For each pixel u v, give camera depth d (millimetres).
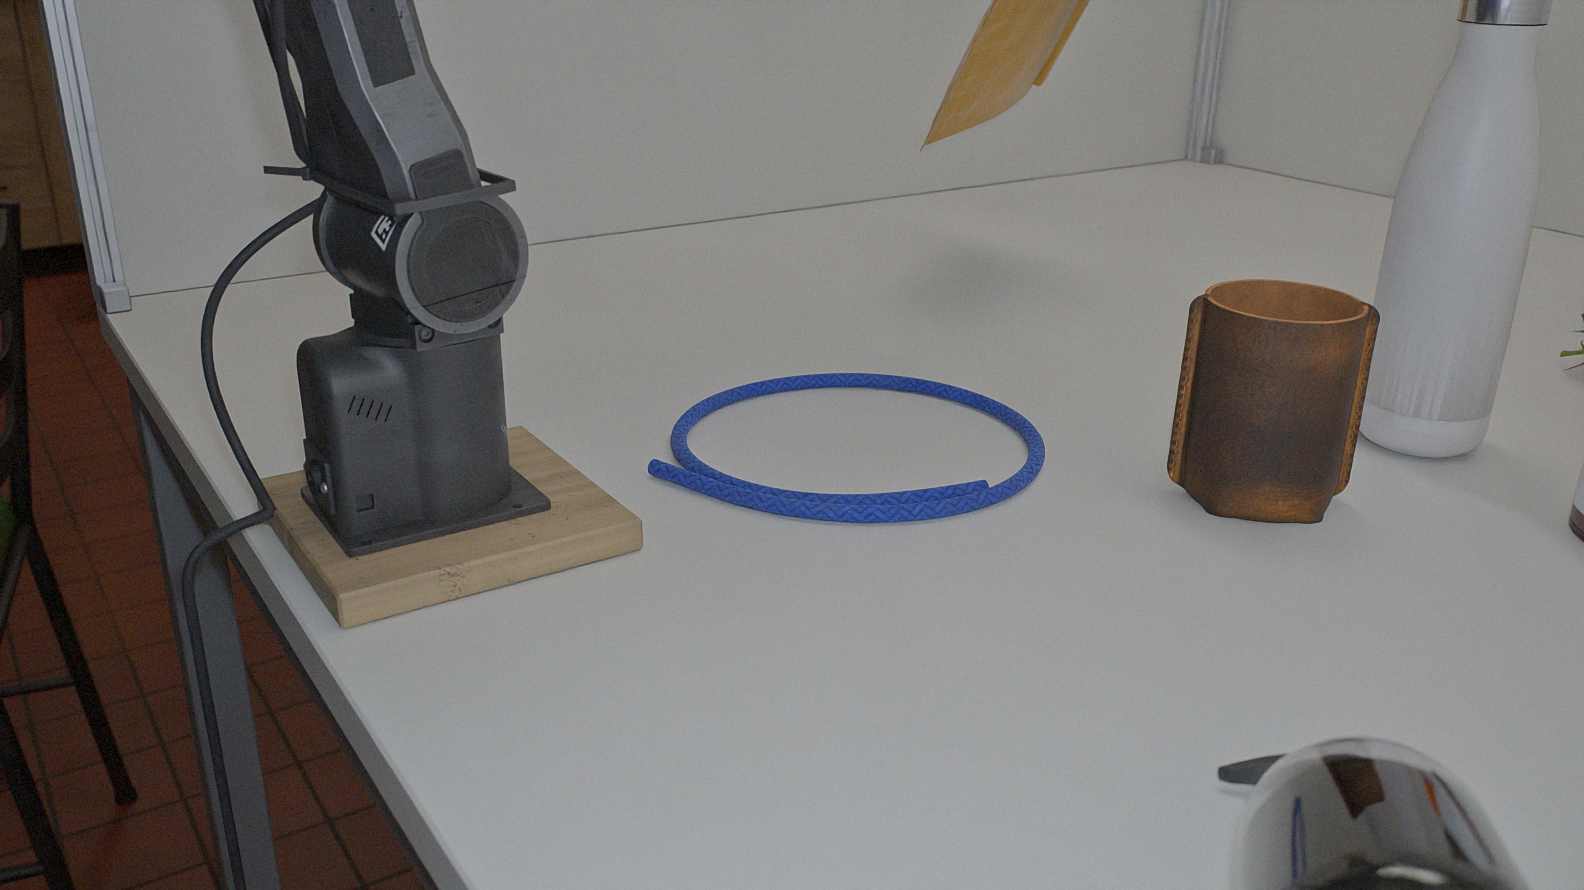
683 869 422
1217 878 422
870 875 421
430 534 596
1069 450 747
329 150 563
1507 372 883
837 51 1272
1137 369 878
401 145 532
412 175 534
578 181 1168
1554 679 534
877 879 419
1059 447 751
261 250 1039
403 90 536
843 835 439
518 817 445
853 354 898
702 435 760
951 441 757
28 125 4036
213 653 1068
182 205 997
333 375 565
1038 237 1214
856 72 1292
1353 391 654
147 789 1846
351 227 574
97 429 3058
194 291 1013
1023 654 545
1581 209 1245
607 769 470
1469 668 540
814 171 1302
